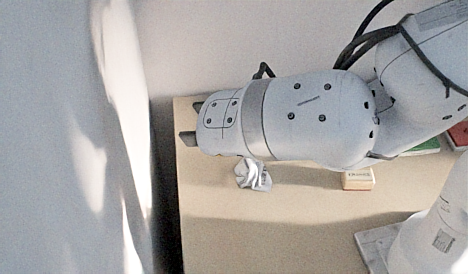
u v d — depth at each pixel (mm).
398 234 721
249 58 979
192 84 1012
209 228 809
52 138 289
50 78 296
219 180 874
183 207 835
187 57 956
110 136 499
